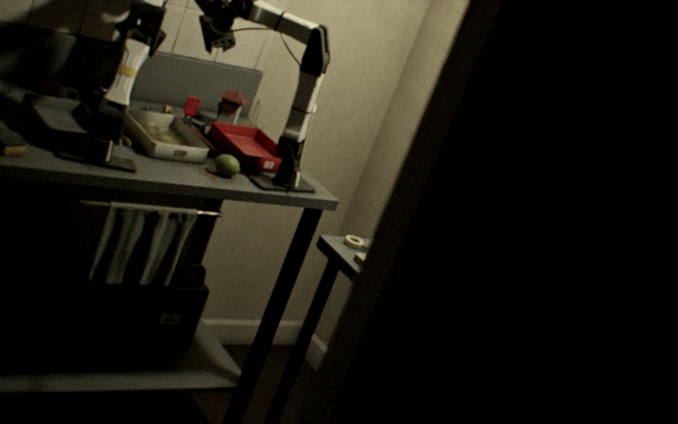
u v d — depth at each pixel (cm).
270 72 357.2
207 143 315.5
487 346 98.1
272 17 294.3
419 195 111.6
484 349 98.3
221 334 397.2
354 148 392.0
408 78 384.2
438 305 103.3
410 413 104.9
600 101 90.8
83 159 270.4
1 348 305.9
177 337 340.0
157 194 355.5
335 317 403.1
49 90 311.6
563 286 92.1
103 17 316.2
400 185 116.0
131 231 274.1
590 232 90.4
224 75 345.6
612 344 87.8
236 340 402.6
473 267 100.2
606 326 88.4
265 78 357.3
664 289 84.6
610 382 87.7
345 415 112.2
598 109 90.9
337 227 405.5
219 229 376.0
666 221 84.9
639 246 86.6
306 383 395.6
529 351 94.3
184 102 342.3
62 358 312.4
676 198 84.4
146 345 335.9
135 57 280.5
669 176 85.1
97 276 275.5
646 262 86.0
